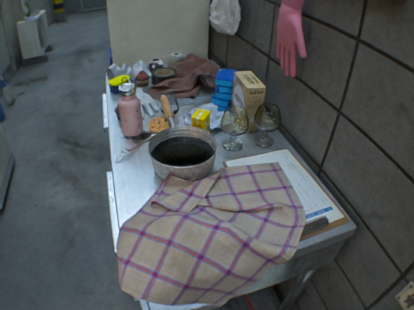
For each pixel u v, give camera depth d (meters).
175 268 0.558
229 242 0.581
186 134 0.867
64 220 1.633
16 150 2.146
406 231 0.534
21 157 2.077
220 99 1.045
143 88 1.220
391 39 0.488
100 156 2.113
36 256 1.416
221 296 0.654
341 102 0.700
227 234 0.585
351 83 0.643
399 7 0.441
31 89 3.050
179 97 1.150
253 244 0.580
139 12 1.316
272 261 0.598
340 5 0.602
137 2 1.280
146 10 1.320
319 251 0.682
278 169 0.826
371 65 0.565
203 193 0.731
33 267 1.359
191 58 1.260
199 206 0.698
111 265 1.425
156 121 0.989
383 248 0.618
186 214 0.634
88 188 1.852
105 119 1.124
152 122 0.987
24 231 1.539
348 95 0.663
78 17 6.243
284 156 0.875
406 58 0.465
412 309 0.504
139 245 0.602
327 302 0.867
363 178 0.661
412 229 0.516
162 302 0.552
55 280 1.318
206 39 1.514
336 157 0.755
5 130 2.378
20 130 2.376
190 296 0.588
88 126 2.425
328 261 0.756
